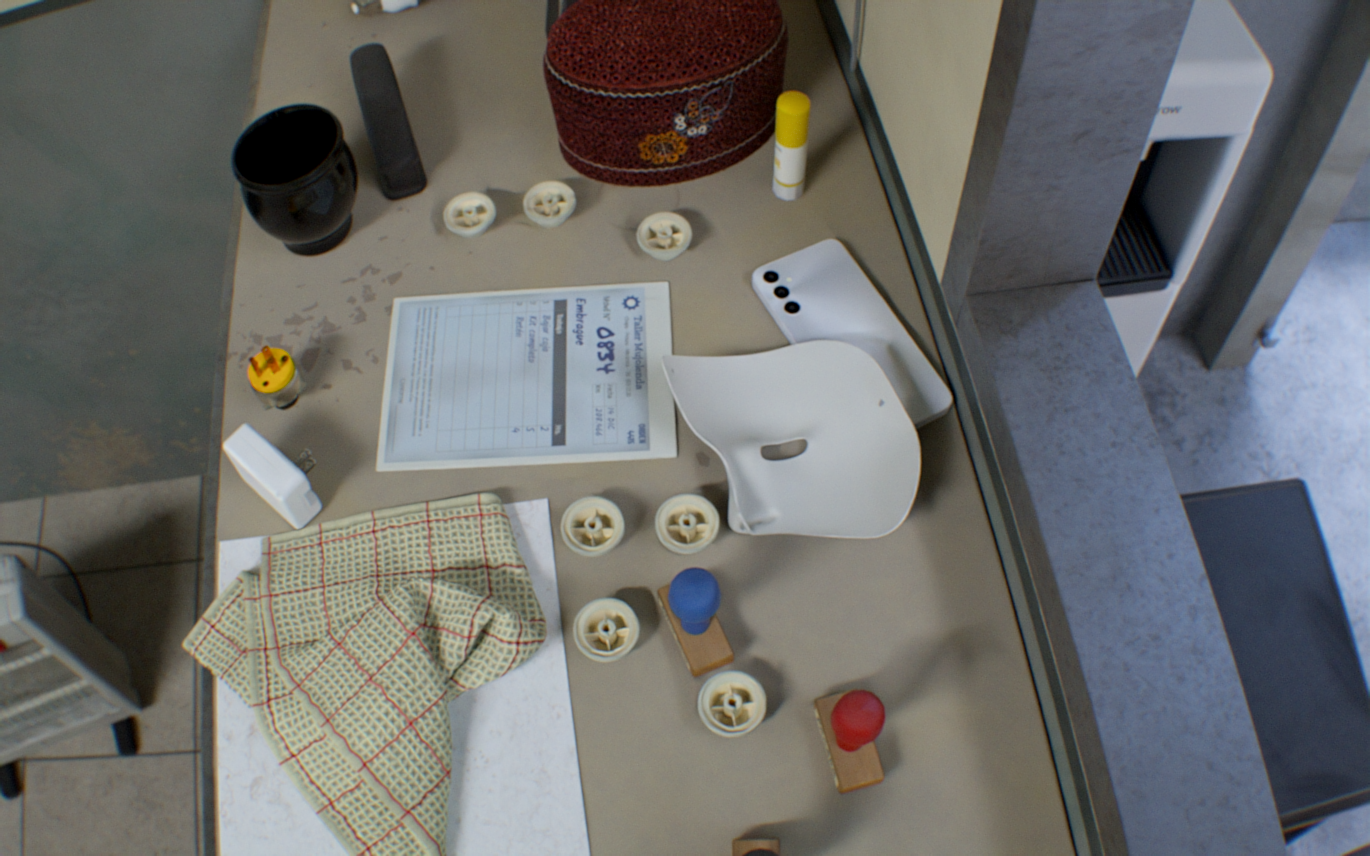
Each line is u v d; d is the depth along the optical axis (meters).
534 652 0.720
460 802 0.684
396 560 0.766
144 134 1.278
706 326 0.865
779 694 0.717
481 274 0.898
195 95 1.246
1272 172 1.638
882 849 0.662
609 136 0.892
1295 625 1.209
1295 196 1.586
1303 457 1.862
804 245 0.902
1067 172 0.680
